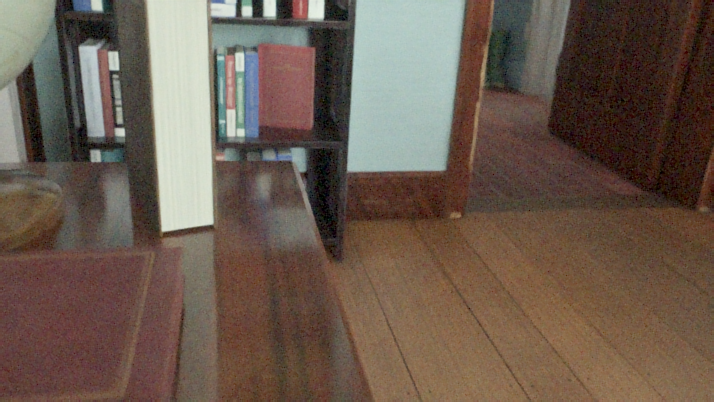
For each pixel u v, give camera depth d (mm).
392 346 1479
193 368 347
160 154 474
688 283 1858
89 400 282
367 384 350
